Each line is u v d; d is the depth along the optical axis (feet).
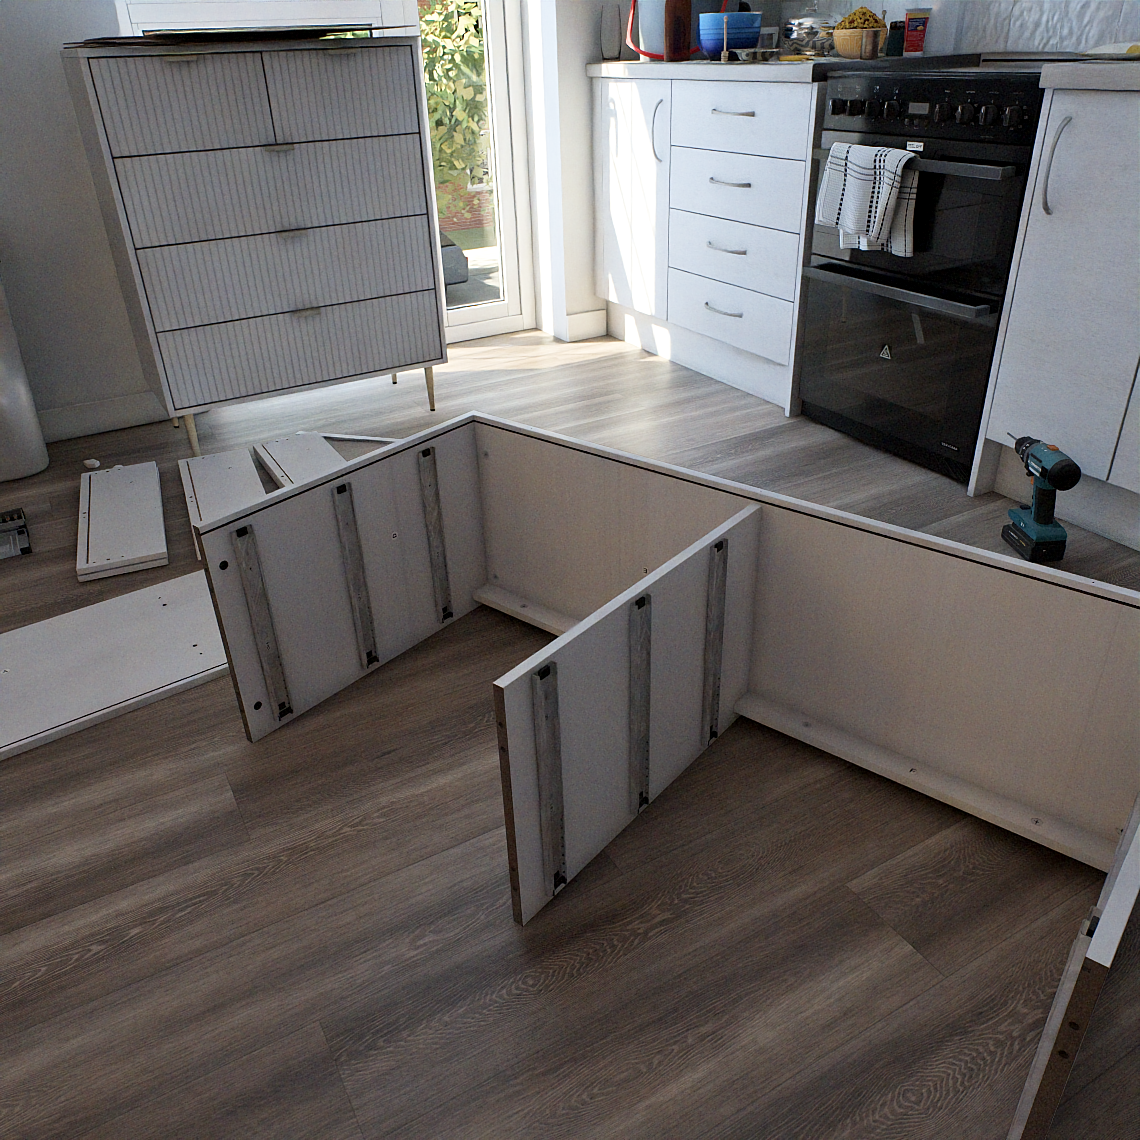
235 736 5.105
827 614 4.559
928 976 3.676
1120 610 3.665
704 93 8.789
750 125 8.380
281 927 3.985
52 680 5.530
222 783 4.781
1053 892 4.009
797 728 4.800
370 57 7.771
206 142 7.423
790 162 8.083
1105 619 3.716
